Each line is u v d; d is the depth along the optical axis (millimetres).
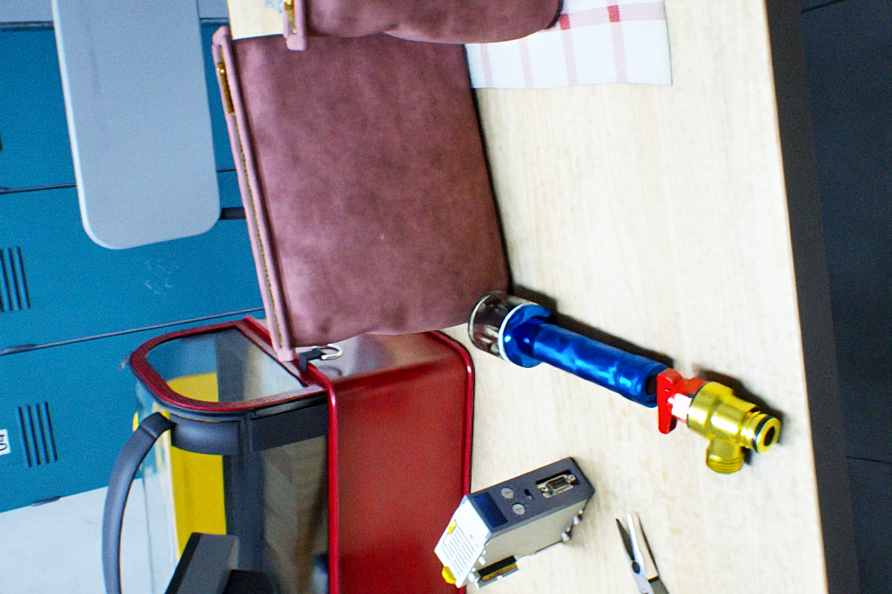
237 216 1571
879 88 1299
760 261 552
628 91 615
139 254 2103
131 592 2596
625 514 683
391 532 819
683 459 628
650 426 648
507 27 630
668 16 578
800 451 551
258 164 672
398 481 807
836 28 1337
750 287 561
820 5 1351
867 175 1334
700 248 587
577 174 667
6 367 1975
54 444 2021
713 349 592
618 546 695
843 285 1393
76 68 1416
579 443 713
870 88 1310
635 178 622
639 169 618
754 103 538
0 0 1669
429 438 810
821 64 1365
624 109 620
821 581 554
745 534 595
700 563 631
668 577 658
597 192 653
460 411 819
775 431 557
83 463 2050
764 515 580
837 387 553
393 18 591
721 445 570
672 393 583
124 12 1439
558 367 670
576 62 647
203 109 1516
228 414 713
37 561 2480
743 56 539
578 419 709
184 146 1508
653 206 613
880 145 1311
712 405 562
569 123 665
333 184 683
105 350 2070
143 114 1471
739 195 557
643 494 665
